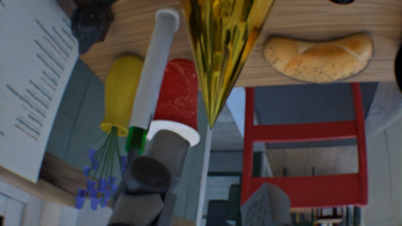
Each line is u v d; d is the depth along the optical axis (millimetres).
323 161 2851
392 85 1537
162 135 94
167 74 393
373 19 282
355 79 392
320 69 323
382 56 334
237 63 238
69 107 459
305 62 324
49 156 403
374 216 1464
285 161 2948
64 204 381
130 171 74
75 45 305
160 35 305
